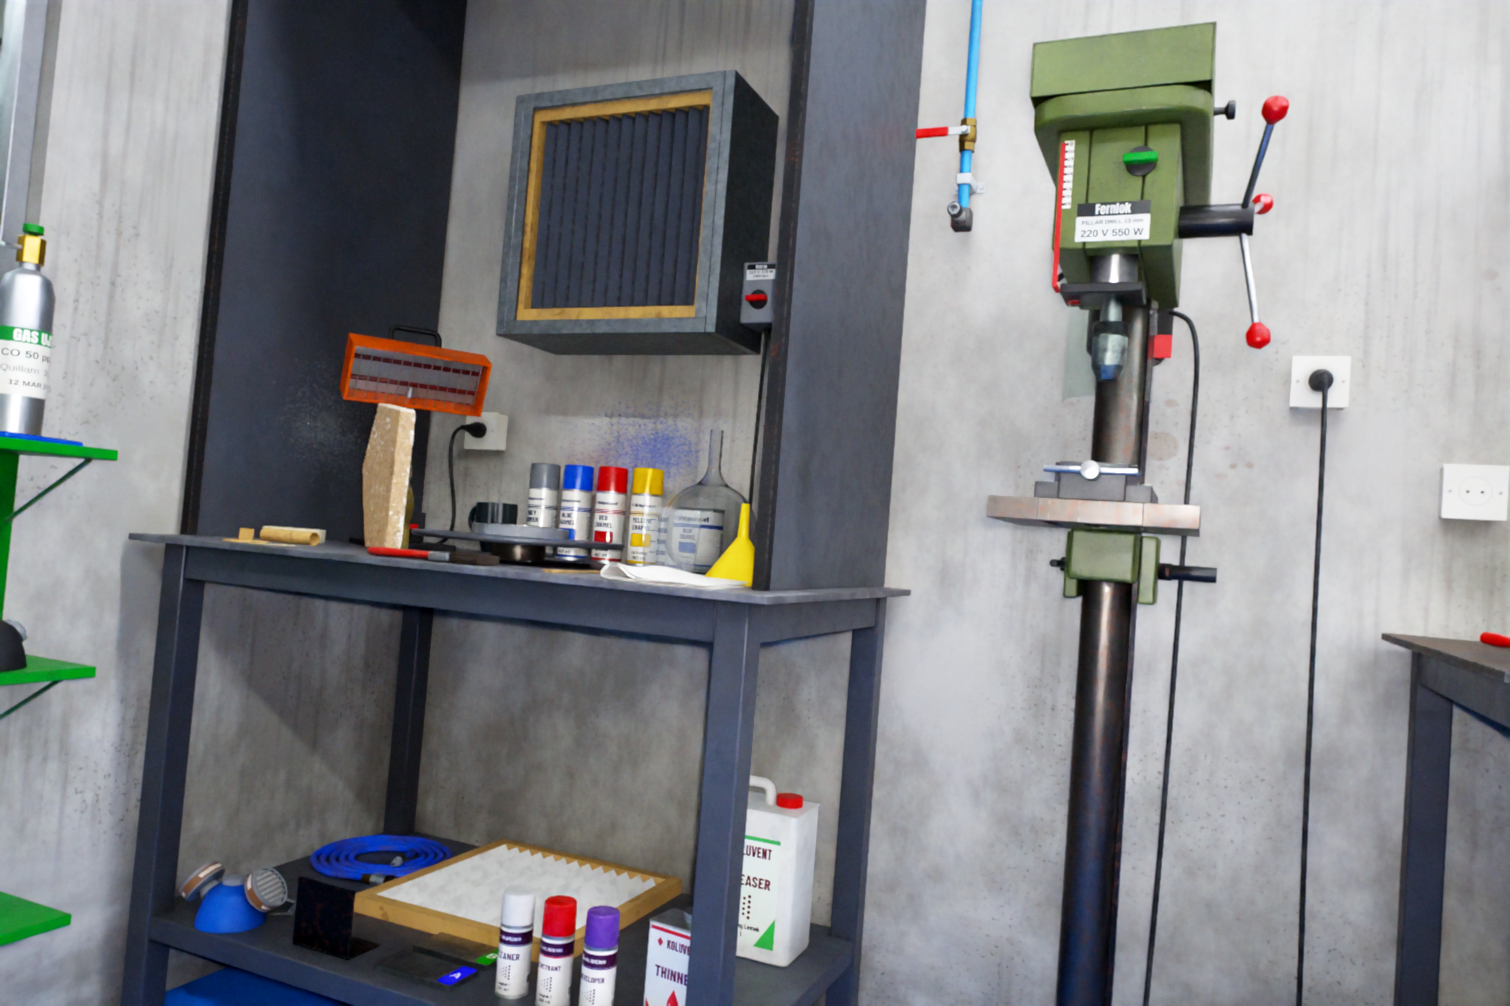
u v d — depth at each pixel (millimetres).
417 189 2394
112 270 1774
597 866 2159
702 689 2162
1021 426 1940
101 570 1785
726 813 1378
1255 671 1760
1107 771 1542
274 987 1995
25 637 1497
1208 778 1778
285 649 2154
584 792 2257
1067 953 1548
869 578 1919
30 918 1498
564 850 2267
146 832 1801
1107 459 1566
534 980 1653
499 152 2460
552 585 1514
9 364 1542
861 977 1992
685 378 2225
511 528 1731
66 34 1682
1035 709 1897
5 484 1624
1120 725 1553
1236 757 1763
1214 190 1835
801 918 1829
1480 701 1253
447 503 2453
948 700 1961
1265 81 1814
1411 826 1591
